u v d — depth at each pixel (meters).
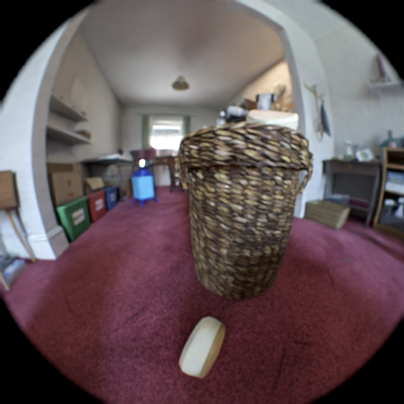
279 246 0.321
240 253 0.304
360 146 0.817
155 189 3.075
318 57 0.800
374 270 0.286
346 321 0.171
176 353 0.193
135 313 0.293
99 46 0.786
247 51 1.345
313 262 0.484
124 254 0.594
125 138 3.238
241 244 0.300
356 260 0.398
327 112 0.984
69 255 0.486
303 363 0.121
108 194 1.319
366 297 0.202
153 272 0.493
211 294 0.395
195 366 0.140
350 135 0.897
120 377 0.095
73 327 0.166
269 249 0.303
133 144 3.370
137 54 1.247
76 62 0.650
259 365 0.152
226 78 2.188
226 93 2.827
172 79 2.153
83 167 1.432
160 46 1.191
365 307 0.171
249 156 0.225
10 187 0.212
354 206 0.776
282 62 1.378
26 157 0.273
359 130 0.776
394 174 0.416
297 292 0.351
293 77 0.796
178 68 1.815
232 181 0.272
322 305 0.266
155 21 0.698
